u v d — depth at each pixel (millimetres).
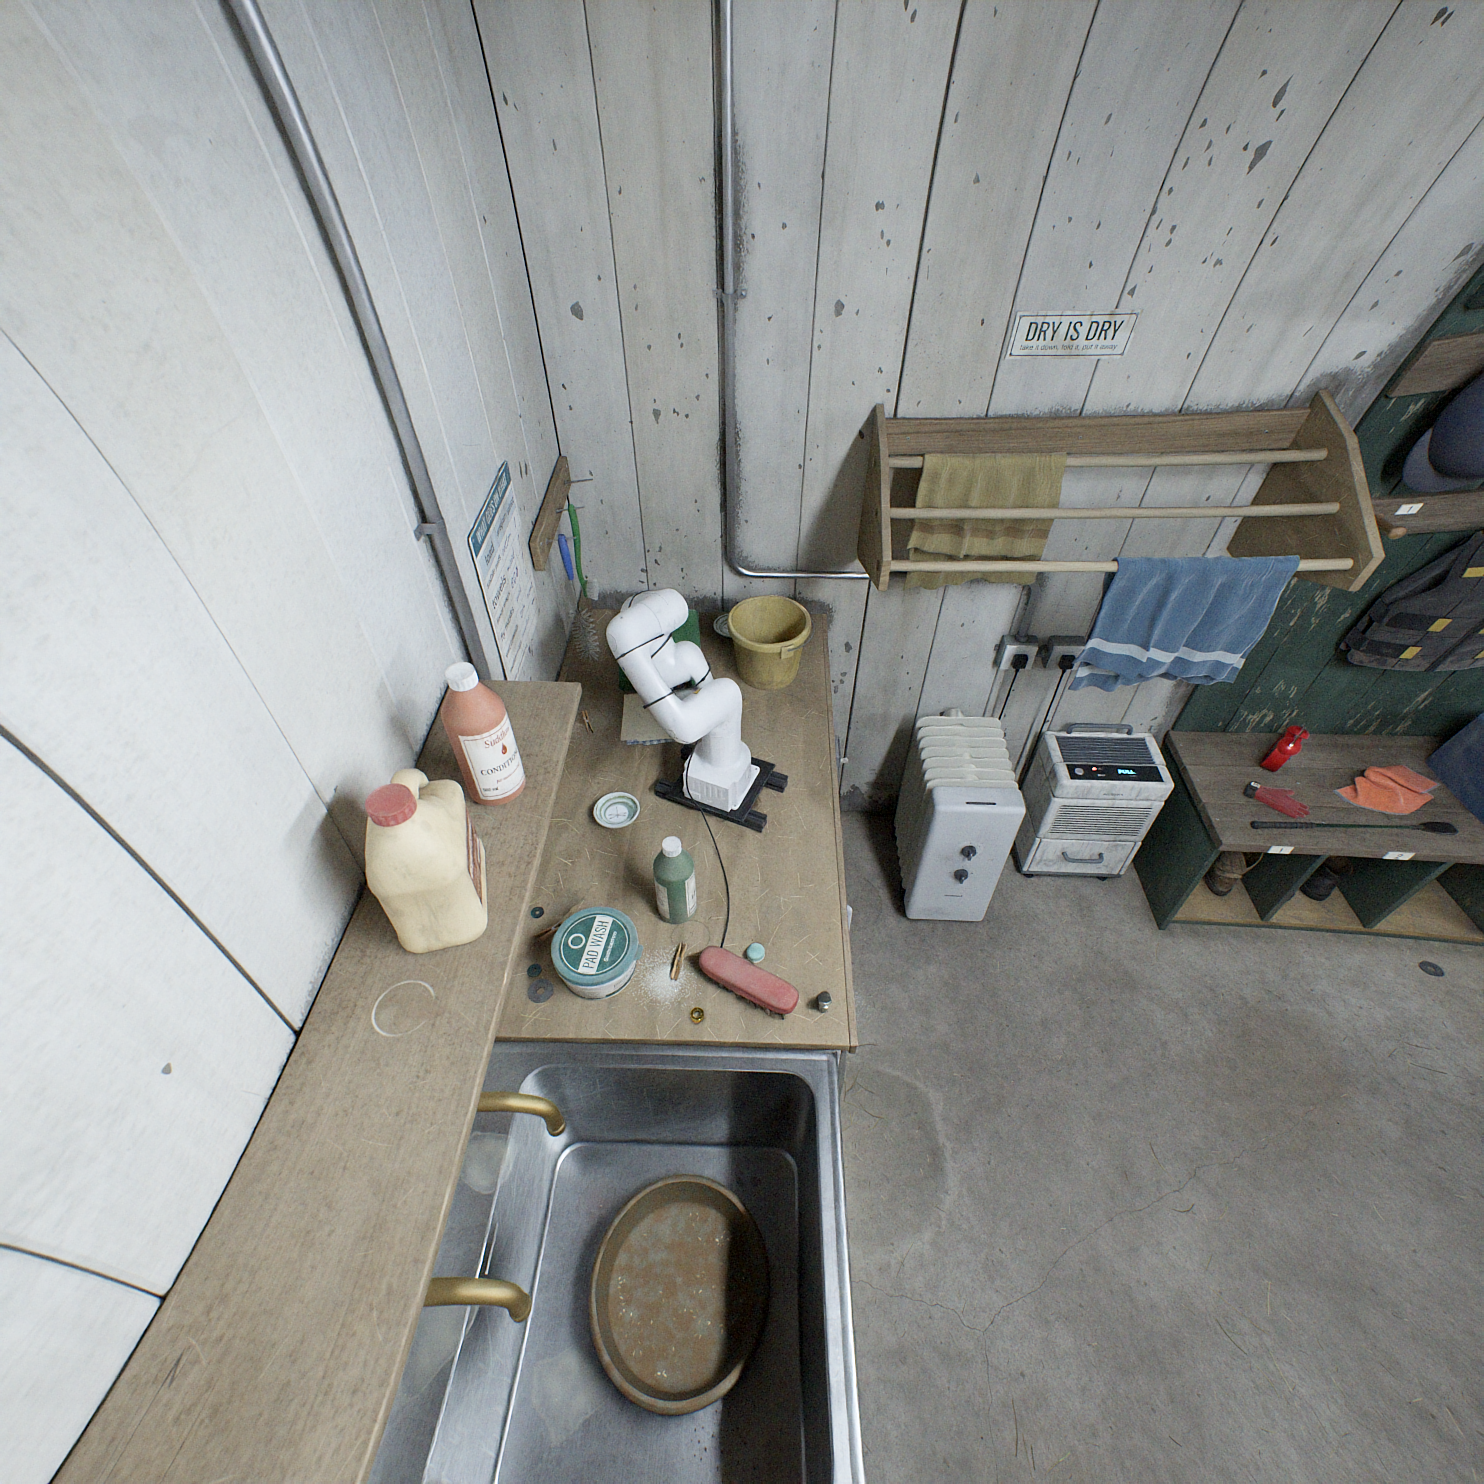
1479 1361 2004
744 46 1466
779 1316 1454
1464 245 1694
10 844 583
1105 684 1952
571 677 2027
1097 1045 2364
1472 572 2005
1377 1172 2192
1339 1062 2358
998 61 1477
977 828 2206
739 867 1677
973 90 1498
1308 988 2497
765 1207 1560
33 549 594
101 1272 707
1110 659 1867
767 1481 1339
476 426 1406
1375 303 1739
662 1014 1465
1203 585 1720
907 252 1655
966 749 2314
